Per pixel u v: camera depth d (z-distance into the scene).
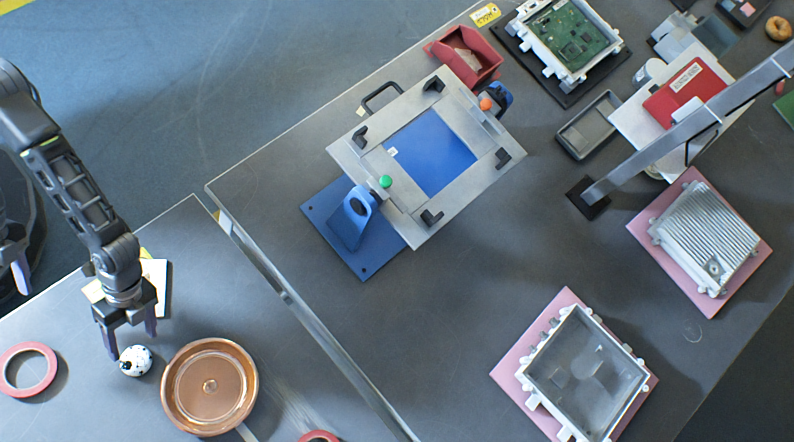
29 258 2.174
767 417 2.826
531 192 1.920
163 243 1.609
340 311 1.657
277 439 1.518
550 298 1.815
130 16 2.748
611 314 1.844
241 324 1.587
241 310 1.598
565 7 2.152
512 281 1.804
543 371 1.708
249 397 1.511
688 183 2.025
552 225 1.898
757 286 1.998
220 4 2.875
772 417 2.832
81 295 1.523
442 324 1.712
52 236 2.371
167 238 1.615
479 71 2.022
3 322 1.467
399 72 1.953
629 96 2.139
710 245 1.952
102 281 1.310
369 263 1.710
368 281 1.703
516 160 1.687
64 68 2.600
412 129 1.884
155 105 2.638
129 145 2.555
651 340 1.846
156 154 2.568
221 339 1.525
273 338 1.594
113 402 1.463
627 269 1.908
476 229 1.833
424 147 1.873
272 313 1.614
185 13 2.817
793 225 2.114
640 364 1.745
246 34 2.854
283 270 1.658
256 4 2.920
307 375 1.583
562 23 2.125
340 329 1.641
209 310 1.580
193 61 2.747
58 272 2.334
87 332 1.499
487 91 1.686
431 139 1.888
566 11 2.147
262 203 1.706
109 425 1.446
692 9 2.348
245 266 1.638
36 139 1.198
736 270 1.964
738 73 2.292
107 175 2.494
